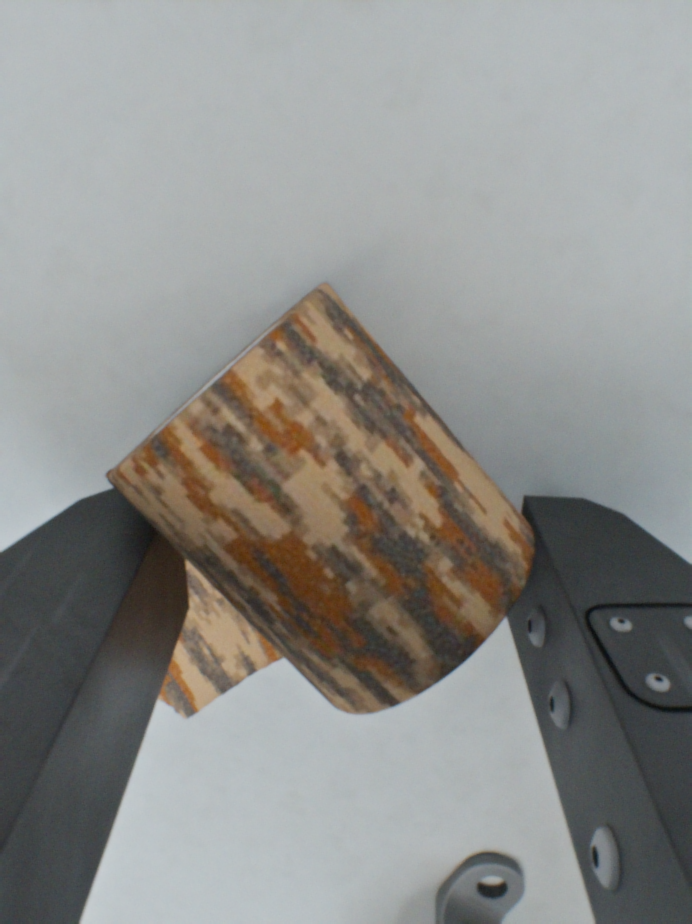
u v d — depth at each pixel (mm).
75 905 80
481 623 99
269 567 96
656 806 67
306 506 92
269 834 172
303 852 173
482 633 99
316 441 92
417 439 99
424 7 107
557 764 99
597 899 82
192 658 154
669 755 73
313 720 158
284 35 110
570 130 111
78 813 80
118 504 117
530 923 175
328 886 177
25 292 129
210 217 121
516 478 133
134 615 99
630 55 107
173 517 97
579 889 169
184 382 132
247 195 119
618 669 84
